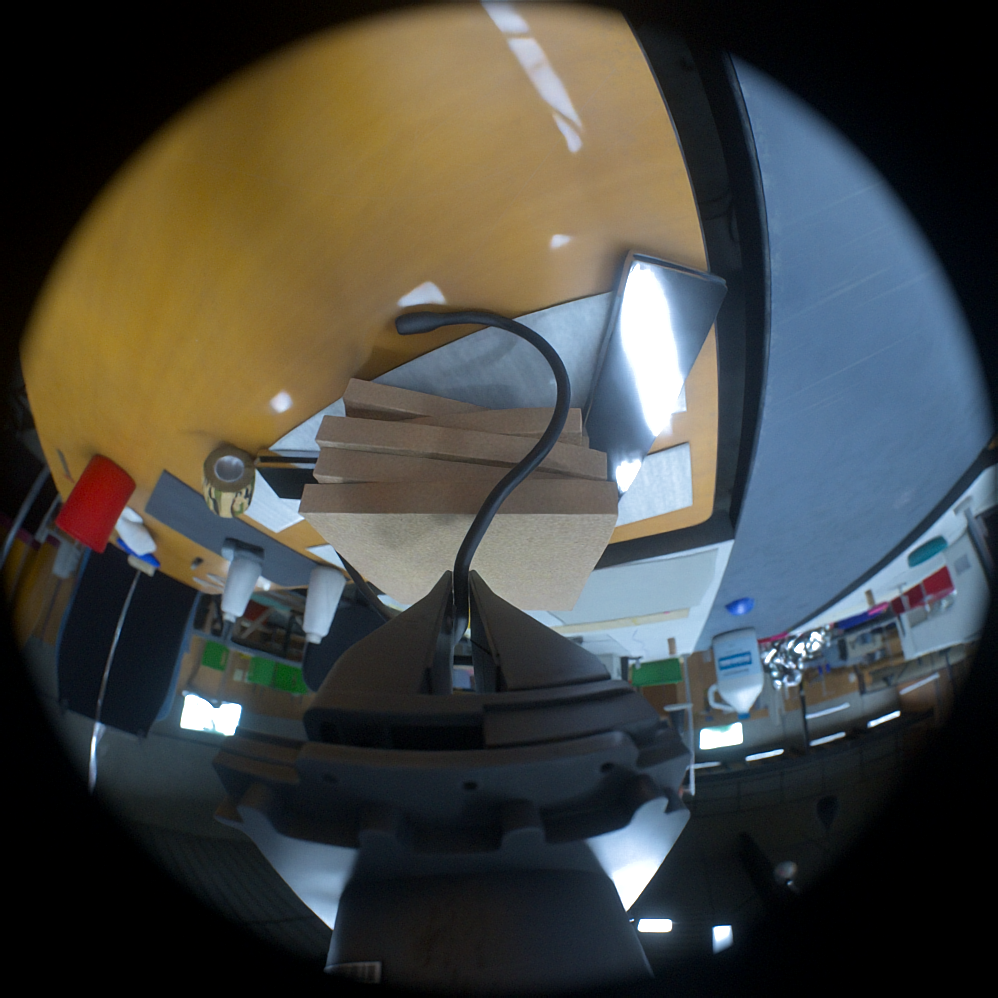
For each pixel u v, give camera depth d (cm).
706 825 622.1
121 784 228.7
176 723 405.7
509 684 5.4
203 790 380.4
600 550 14.7
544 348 14.1
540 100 6.5
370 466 14.0
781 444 19.8
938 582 110.6
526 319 14.6
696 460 22.4
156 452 24.1
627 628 62.1
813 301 10.7
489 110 6.9
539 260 12.3
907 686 433.9
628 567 34.3
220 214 8.8
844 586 53.0
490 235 11.4
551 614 51.7
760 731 718.0
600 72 5.2
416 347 16.4
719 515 30.8
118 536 53.7
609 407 17.0
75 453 23.9
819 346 12.7
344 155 8.0
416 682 5.3
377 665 5.8
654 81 5.0
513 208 10.4
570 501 12.4
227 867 260.5
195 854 241.0
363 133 7.3
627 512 28.5
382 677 5.4
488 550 15.2
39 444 122.9
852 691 592.2
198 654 392.3
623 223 10.4
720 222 52.9
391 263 12.4
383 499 13.2
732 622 72.5
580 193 9.6
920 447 16.2
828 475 21.9
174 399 18.5
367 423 14.4
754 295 12.7
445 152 8.4
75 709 36.3
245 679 598.3
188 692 463.0
